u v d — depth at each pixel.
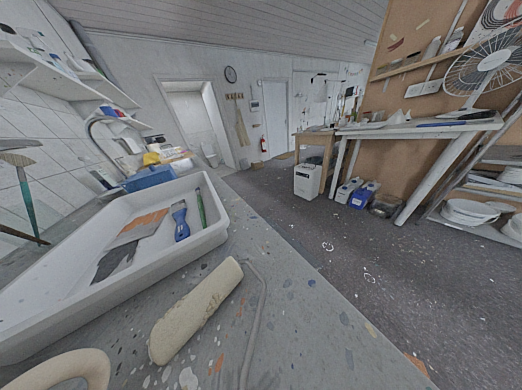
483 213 0.776
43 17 0.912
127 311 0.147
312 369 0.092
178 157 1.429
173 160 1.276
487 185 0.708
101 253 0.241
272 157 3.859
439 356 0.514
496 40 0.588
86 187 0.581
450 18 0.754
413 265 0.800
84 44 1.354
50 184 0.449
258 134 3.159
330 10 1.813
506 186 0.673
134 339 0.125
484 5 0.671
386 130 0.836
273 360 0.099
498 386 0.444
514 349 0.498
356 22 2.197
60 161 0.523
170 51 1.779
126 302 0.156
